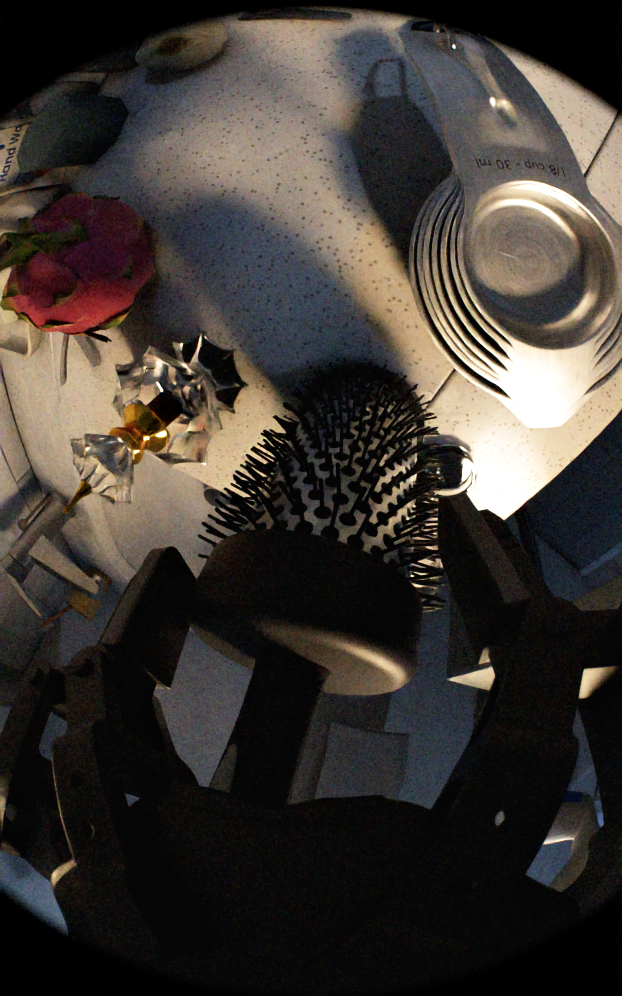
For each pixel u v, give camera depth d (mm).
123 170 77
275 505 89
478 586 53
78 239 57
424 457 150
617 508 987
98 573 543
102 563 507
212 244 116
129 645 59
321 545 70
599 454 873
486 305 78
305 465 88
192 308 146
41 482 360
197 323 152
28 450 308
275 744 58
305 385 152
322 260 116
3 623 337
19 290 55
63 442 269
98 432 242
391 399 113
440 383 145
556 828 165
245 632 68
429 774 610
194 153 75
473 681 455
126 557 537
